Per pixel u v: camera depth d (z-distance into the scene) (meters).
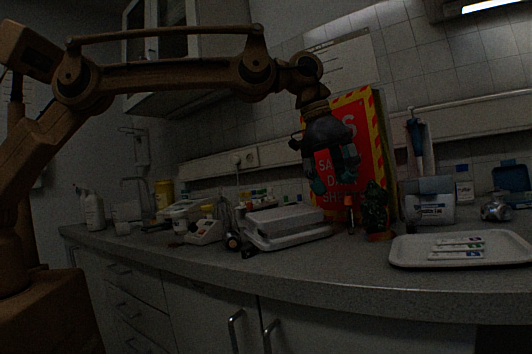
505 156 0.574
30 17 1.193
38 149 0.379
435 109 0.640
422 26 0.672
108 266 0.724
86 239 0.895
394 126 0.718
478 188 0.627
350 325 0.295
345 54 0.835
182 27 0.377
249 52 0.406
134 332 0.745
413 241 0.369
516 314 0.168
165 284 0.561
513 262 0.205
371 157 0.523
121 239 0.739
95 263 0.918
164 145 1.551
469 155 0.637
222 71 0.424
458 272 0.239
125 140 1.765
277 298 0.337
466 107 0.589
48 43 0.562
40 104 1.282
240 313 0.398
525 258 0.200
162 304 0.585
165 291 0.566
